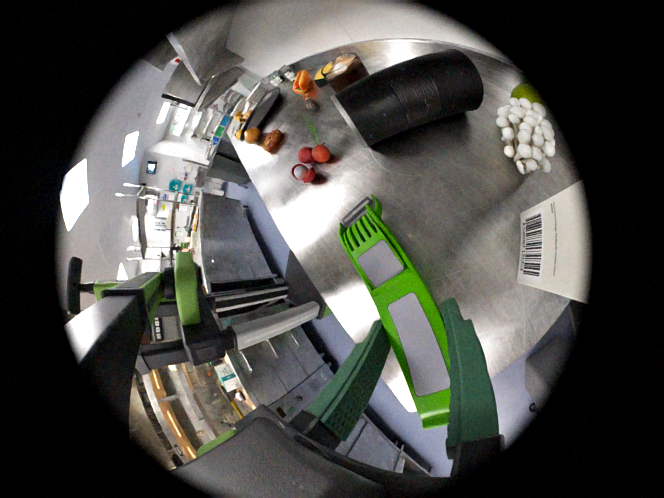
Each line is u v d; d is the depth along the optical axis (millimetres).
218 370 629
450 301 72
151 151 1420
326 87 260
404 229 175
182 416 893
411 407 135
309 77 286
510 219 85
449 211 139
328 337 1297
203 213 1455
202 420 411
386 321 100
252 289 960
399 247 107
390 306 102
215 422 1252
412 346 78
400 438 663
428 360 64
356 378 60
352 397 51
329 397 51
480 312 108
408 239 172
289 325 784
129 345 58
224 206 1884
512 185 77
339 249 234
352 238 133
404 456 435
